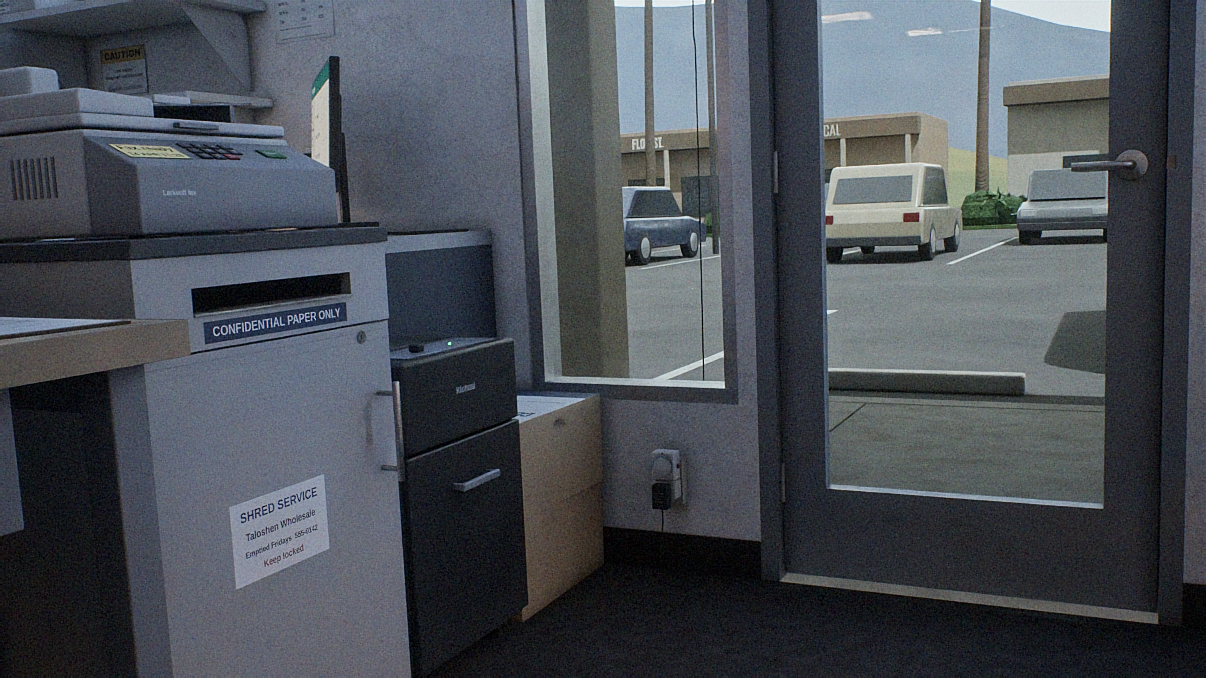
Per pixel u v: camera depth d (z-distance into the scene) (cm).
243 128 174.3
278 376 162.7
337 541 175.3
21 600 156.4
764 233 268.4
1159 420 239.0
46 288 145.7
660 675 225.2
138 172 144.4
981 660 225.9
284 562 164.4
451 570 222.7
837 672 223.1
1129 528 244.4
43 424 149.4
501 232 300.7
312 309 168.8
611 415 293.2
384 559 186.3
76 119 147.9
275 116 329.7
